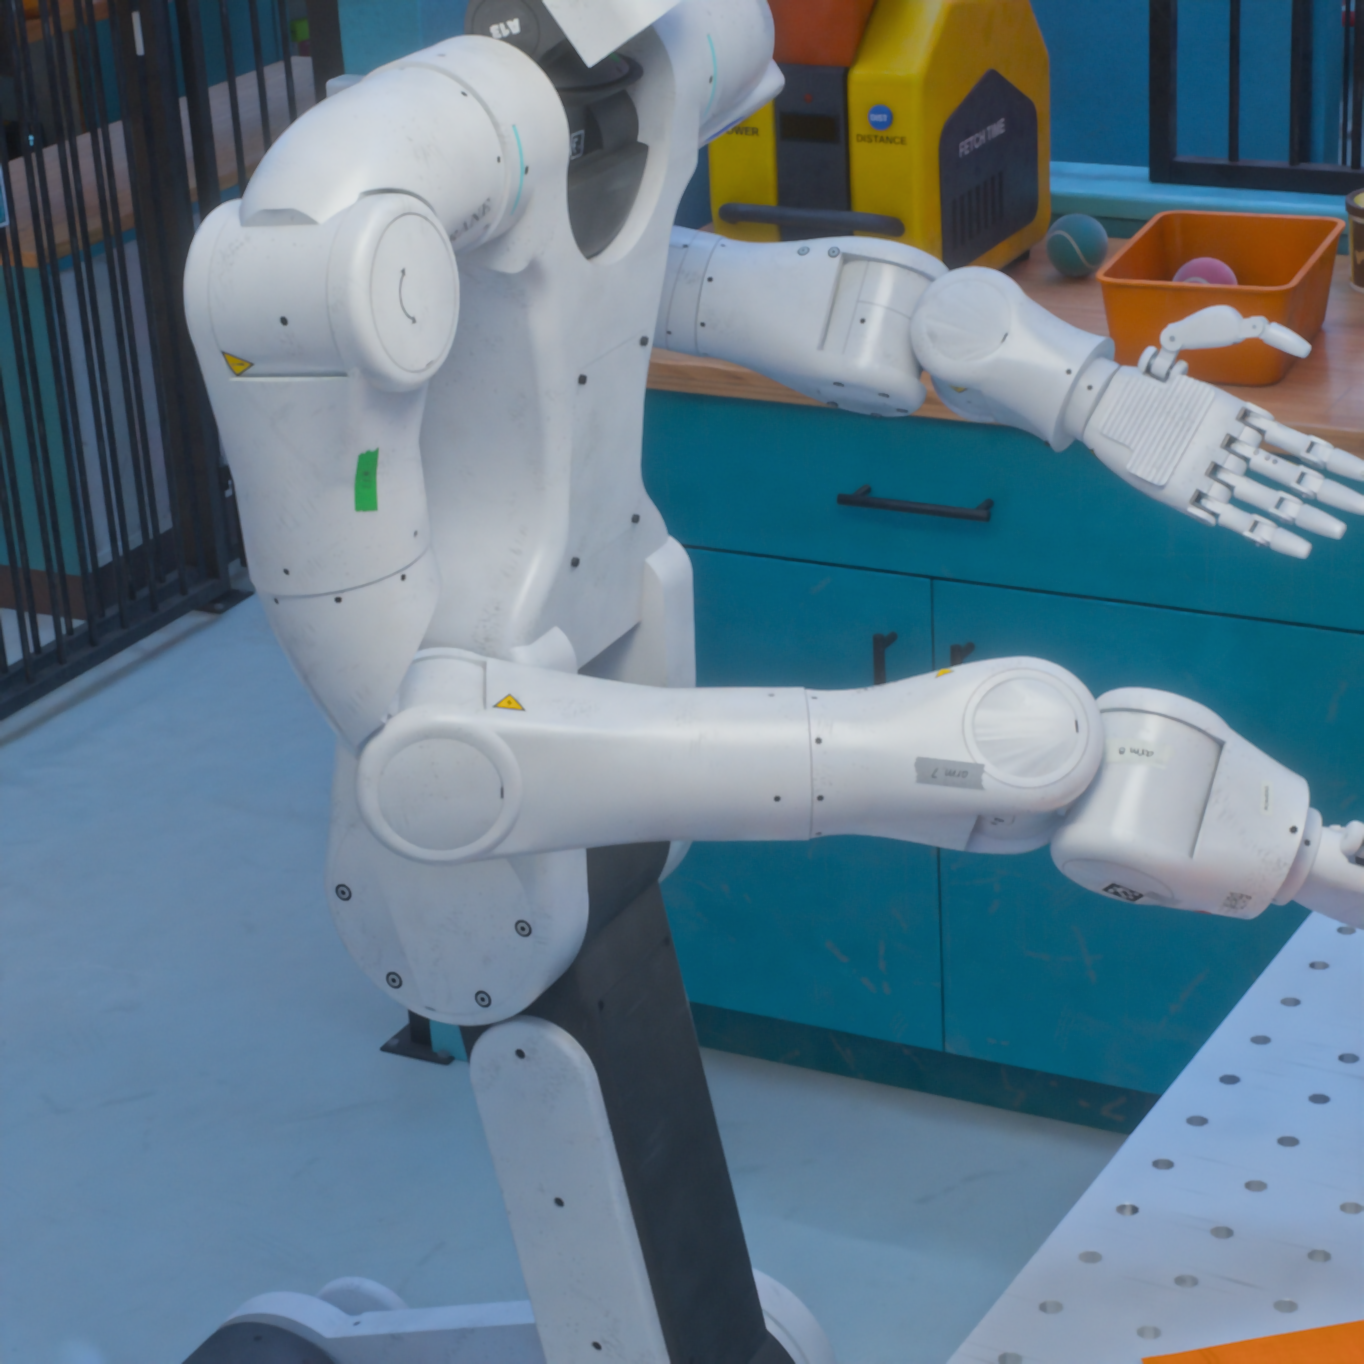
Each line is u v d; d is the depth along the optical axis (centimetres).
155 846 410.3
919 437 305.9
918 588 312.1
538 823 164.1
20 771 434.9
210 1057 358.0
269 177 152.4
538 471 175.1
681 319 206.5
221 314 152.2
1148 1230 167.4
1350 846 165.3
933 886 324.2
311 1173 333.8
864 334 203.5
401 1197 328.4
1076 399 200.2
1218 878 164.8
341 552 156.8
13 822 419.6
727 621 324.0
